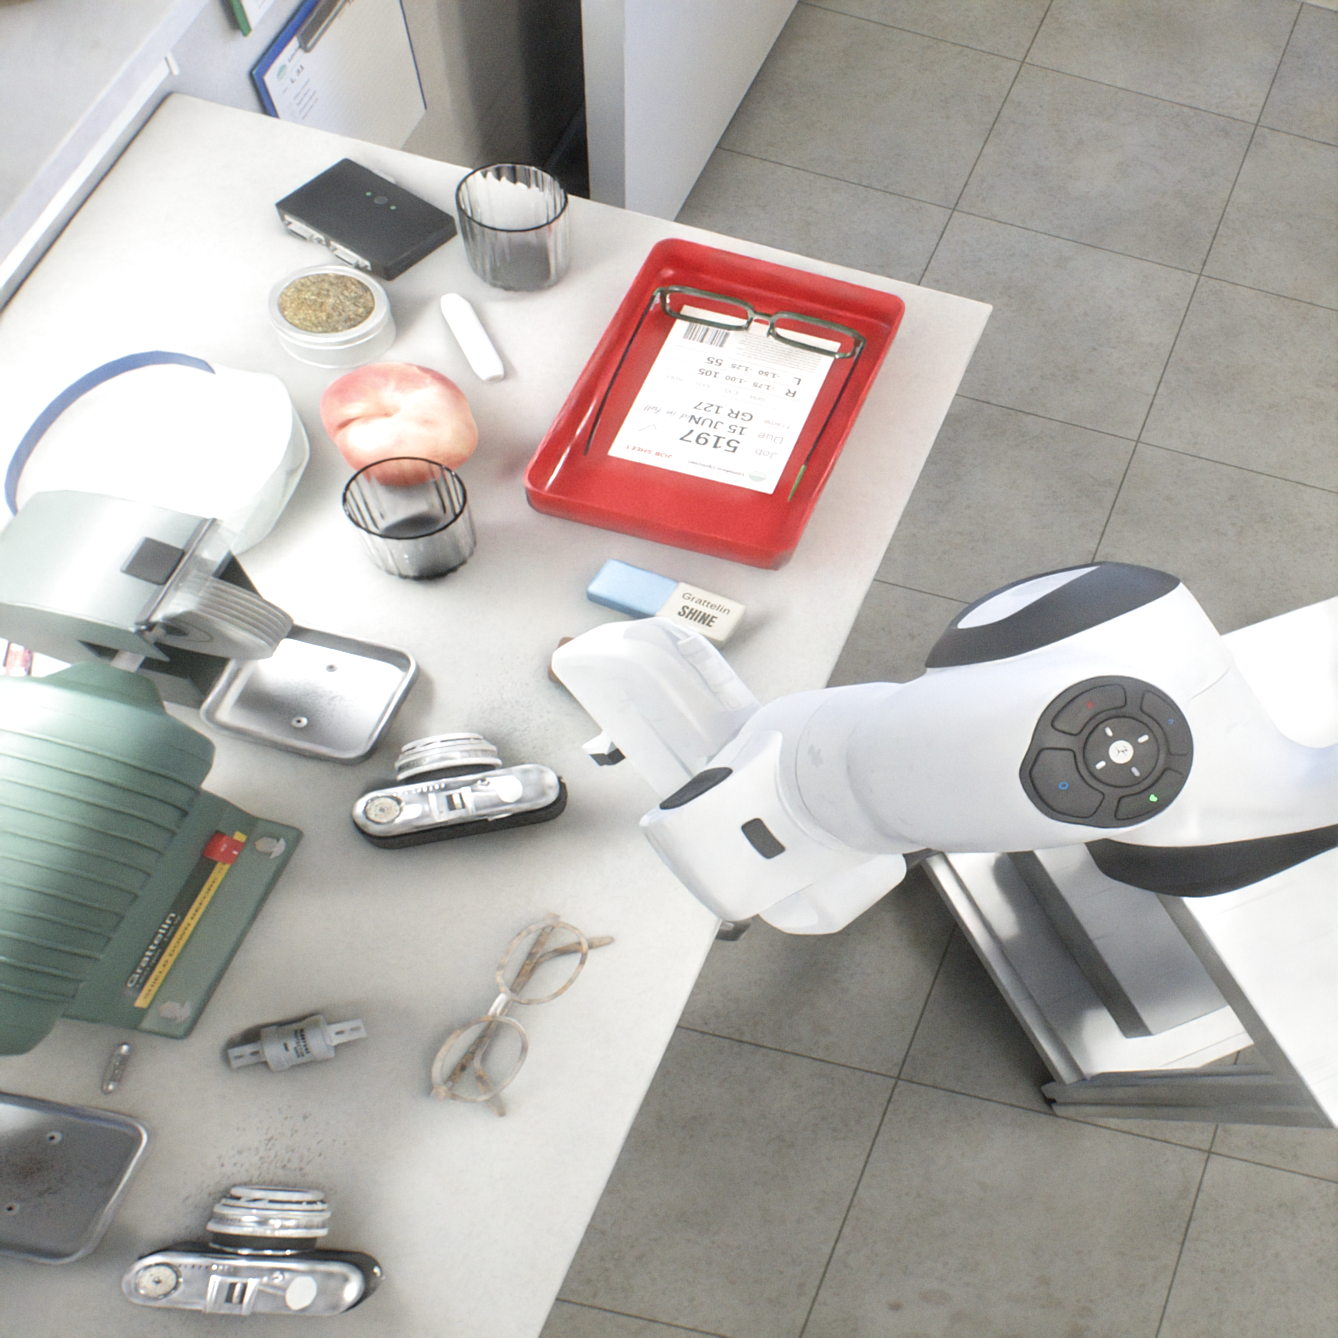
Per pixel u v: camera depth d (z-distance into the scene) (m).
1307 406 2.315
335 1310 0.859
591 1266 1.745
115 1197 0.907
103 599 0.821
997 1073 1.887
